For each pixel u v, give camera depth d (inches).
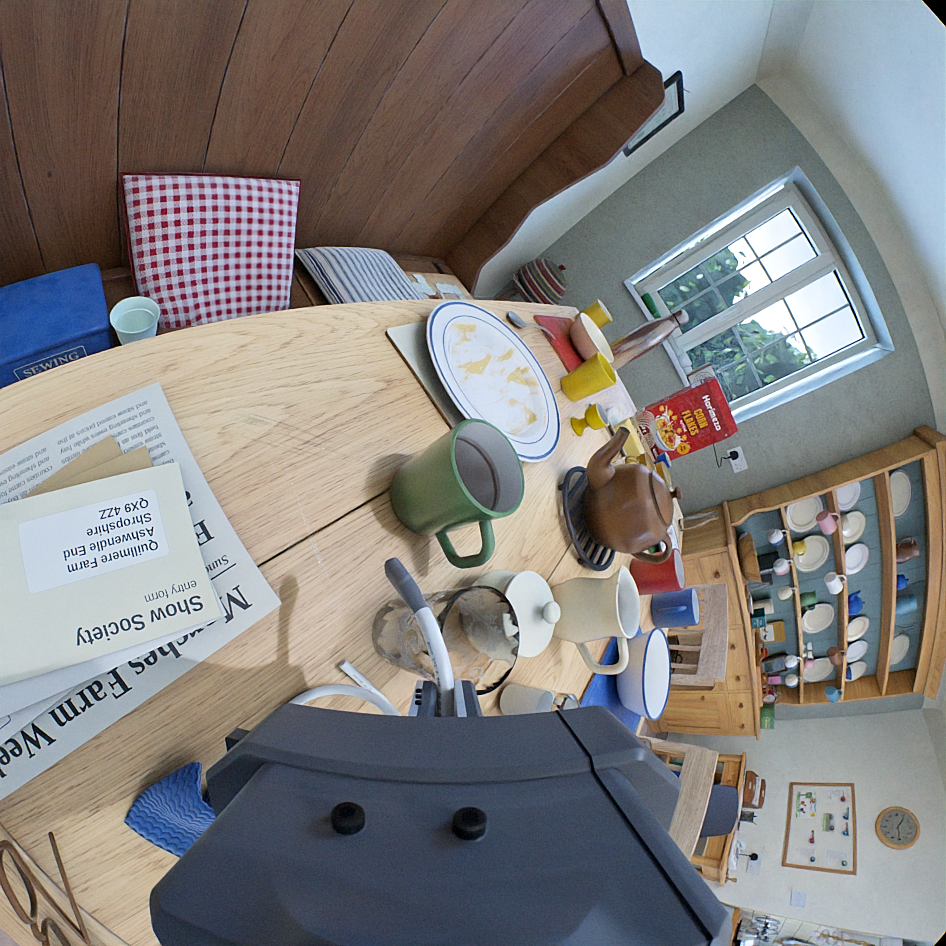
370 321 14.65
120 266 18.62
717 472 56.18
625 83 17.84
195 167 15.34
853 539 32.85
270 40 9.11
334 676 8.83
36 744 3.57
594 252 56.74
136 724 5.44
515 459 10.92
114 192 12.95
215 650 7.11
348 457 11.67
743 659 46.70
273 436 10.33
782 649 49.63
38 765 3.37
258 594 8.23
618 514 15.49
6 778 2.69
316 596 9.44
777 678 49.38
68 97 5.75
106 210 13.67
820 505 38.32
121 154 10.95
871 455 27.71
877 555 29.04
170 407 8.62
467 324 17.78
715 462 55.90
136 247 15.53
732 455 51.62
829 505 35.88
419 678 10.26
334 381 12.39
